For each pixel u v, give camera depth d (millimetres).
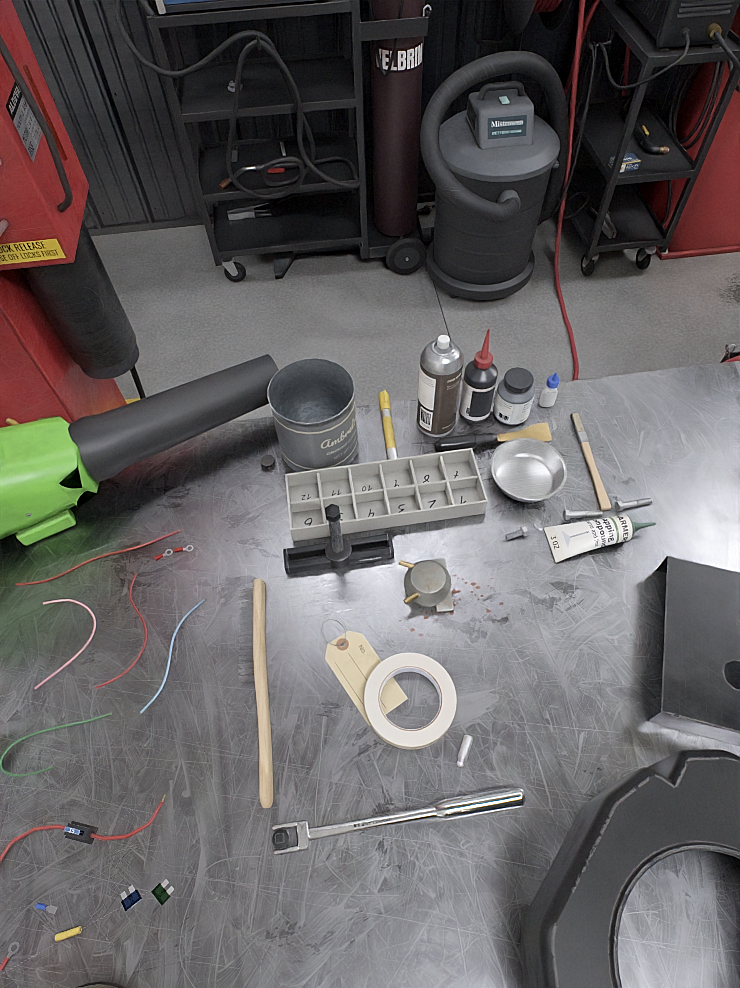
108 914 679
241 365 969
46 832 724
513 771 750
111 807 737
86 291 1299
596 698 794
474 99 2050
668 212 2629
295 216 2609
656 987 636
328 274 2647
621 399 1064
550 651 829
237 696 805
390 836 715
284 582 891
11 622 866
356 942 662
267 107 2045
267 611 868
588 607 861
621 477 977
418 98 2203
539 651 829
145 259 2728
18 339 1269
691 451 1002
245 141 2467
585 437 1010
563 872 604
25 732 785
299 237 2530
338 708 794
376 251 2559
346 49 2231
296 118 2548
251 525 943
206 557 915
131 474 999
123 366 1489
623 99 2524
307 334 2452
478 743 768
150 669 826
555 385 1010
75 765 763
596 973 544
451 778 747
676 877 687
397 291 2580
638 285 2571
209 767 759
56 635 854
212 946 662
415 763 757
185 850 711
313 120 2564
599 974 543
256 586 859
